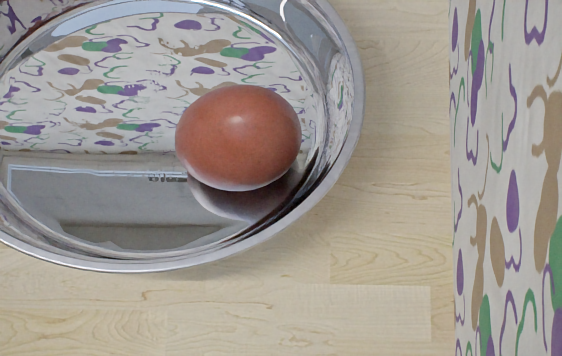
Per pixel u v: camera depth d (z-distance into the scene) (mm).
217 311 584
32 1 613
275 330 580
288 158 554
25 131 612
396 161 610
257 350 577
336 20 577
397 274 589
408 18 638
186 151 554
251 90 540
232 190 569
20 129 613
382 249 594
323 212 601
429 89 624
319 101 615
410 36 634
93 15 635
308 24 598
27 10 616
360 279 589
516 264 408
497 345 447
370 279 588
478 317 498
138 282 590
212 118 537
